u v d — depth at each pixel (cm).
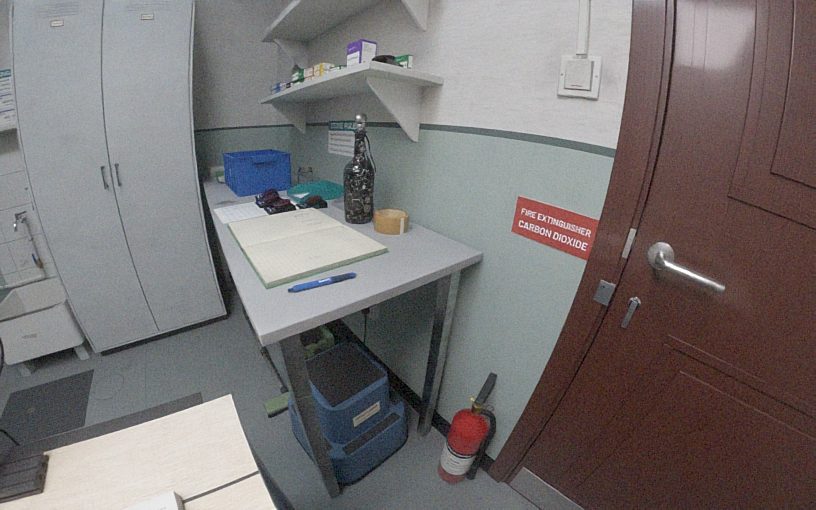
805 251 20.9
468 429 71.7
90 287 93.5
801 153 19.1
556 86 49.0
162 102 95.6
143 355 116.2
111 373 98.3
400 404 98.4
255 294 46.9
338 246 66.1
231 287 190.8
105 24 62.4
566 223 54.9
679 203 37.2
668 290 41.1
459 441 73.2
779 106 20.3
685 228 37.1
